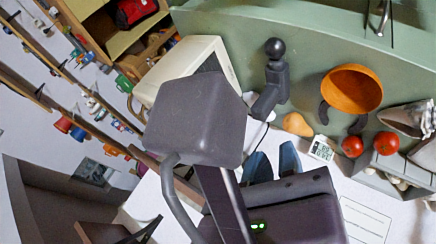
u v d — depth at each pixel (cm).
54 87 128.5
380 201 48.3
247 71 51.2
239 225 5.9
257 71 48.8
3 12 75.4
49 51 113.7
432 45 24.7
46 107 111.0
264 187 11.7
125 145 230.0
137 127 237.9
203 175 5.7
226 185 5.6
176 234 55.9
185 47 43.9
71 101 147.5
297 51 35.8
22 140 115.4
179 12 44.2
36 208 112.3
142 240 55.8
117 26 145.7
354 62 29.7
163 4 151.8
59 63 124.9
